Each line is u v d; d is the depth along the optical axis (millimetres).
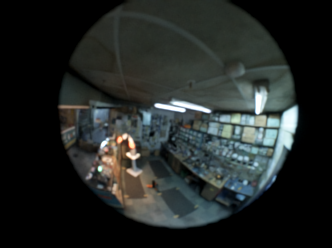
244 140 1170
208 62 323
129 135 1932
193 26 146
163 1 52
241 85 437
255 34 67
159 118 3832
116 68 421
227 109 1620
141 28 150
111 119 2581
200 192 1329
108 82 723
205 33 164
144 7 63
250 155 1063
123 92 1312
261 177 449
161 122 3890
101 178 435
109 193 302
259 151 808
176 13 101
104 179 463
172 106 2683
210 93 788
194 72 448
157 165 2680
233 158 1280
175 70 458
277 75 136
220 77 427
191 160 2230
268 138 692
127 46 232
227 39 156
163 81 663
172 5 70
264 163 631
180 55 311
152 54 313
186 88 769
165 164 2874
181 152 2885
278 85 184
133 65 409
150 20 121
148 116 1187
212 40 187
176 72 483
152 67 440
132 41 208
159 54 314
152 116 3559
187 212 590
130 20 100
